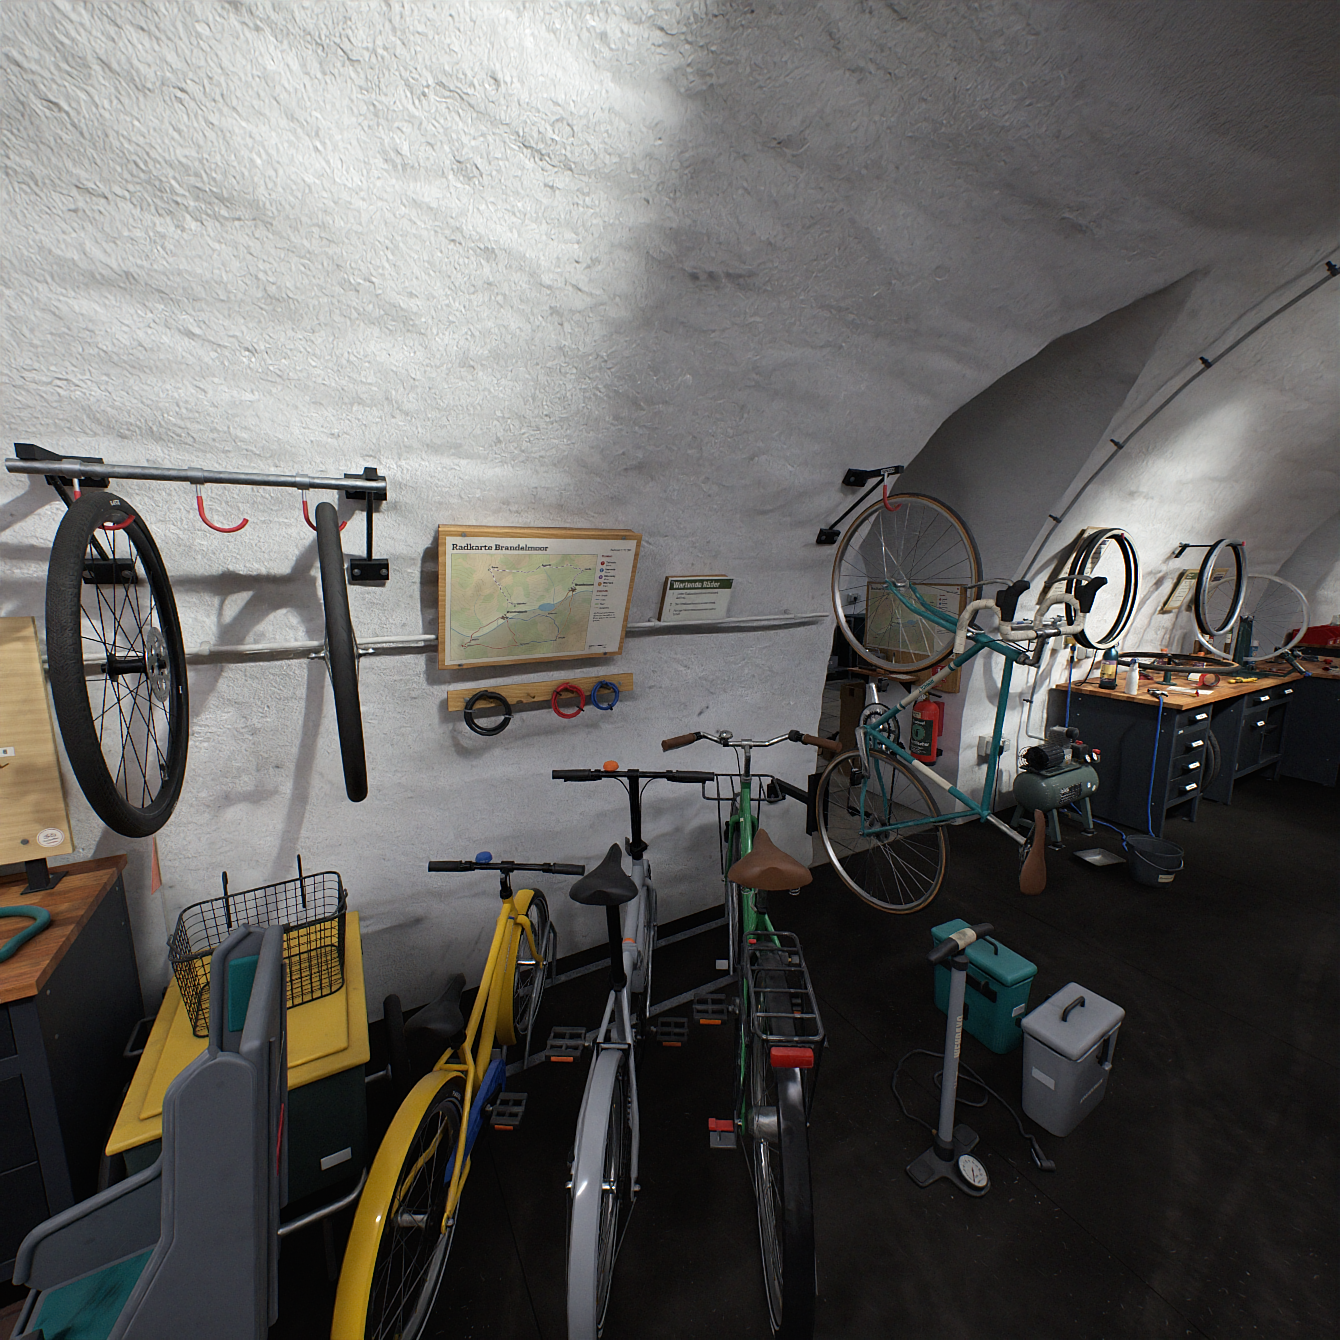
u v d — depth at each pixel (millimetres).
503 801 2291
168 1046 1355
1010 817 3908
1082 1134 1733
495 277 1391
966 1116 1791
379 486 1399
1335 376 3116
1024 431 3014
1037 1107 1758
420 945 2216
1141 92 1468
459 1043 1490
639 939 2098
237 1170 831
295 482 1318
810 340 1854
